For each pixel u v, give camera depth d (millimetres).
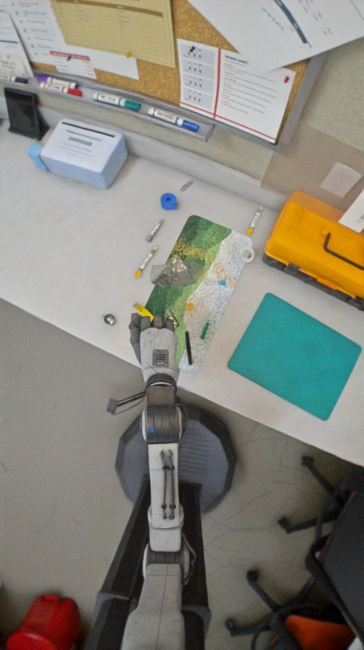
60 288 977
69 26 573
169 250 992
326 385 940
